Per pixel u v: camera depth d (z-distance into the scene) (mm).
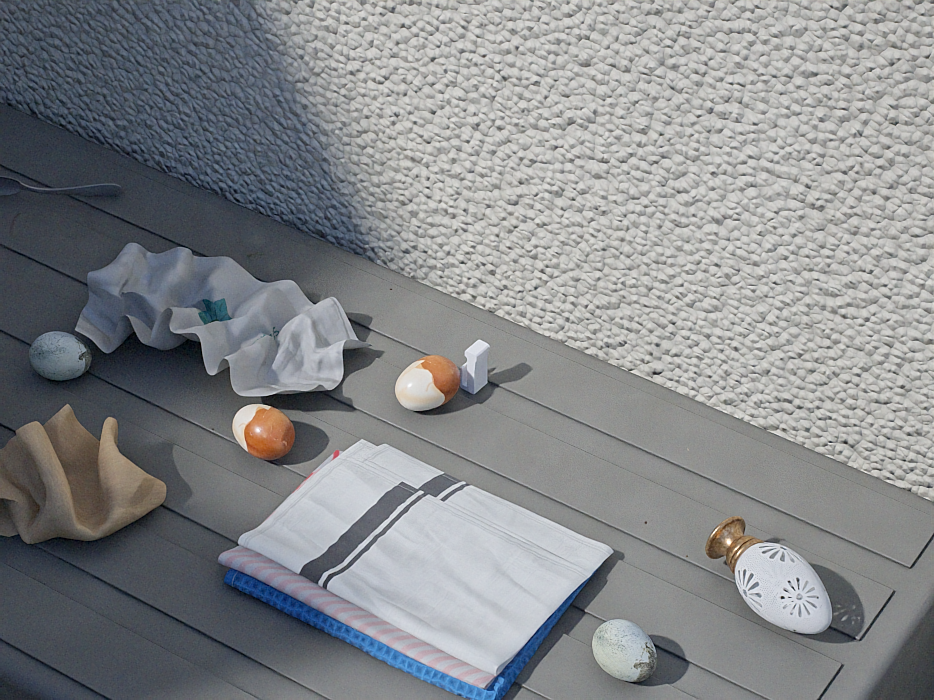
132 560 1813
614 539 1834
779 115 1769
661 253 1924
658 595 1786
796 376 1918
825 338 1875
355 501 1835
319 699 1715
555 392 1955
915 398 1858
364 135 2046
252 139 2136
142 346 1998
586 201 1939
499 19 1875
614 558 1815
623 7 1794
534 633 1740
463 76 1935
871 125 1725
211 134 2165
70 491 1834
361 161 2068
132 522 1848
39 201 2150
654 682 1723
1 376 1969
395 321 2022
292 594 1759
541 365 1980
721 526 1779
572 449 1905
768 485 1874
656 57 1805
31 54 2249
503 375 1971
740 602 1785
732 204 1848
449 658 1715
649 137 1857
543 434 1918
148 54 2150
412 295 2047
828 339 1874
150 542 1827
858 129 1734
